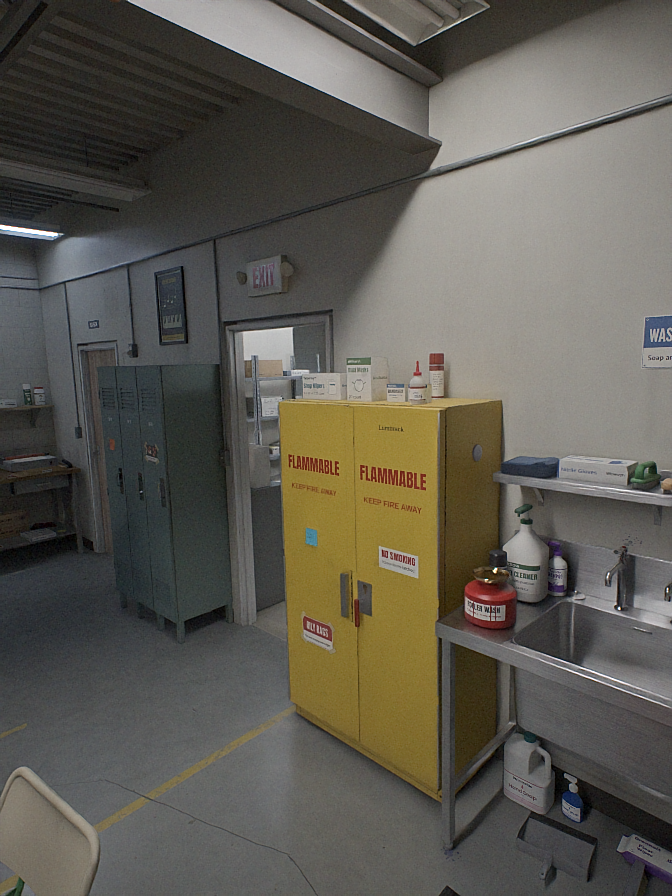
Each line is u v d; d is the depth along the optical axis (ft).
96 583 15.854
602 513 7.026
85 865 4.169
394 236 8.672
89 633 12.895
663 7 5.971
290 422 8.615
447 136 7.845
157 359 14.177
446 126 7.837
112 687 10.707
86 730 9.478
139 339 14.687
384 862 6.865
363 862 6.871
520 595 7.053
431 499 6.947
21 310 18.658
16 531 18.067
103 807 7.834
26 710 10.088
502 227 7.455
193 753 8.837
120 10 4.810
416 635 7.399
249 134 10.688
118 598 14.785
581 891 6.468
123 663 11.553
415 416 6.955
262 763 8.574
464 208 7.800
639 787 6.987
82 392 17.740
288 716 9.678
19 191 12.916
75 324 17.350
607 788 7.453
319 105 6.604
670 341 6.272
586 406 6.993
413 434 7.012
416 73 7.554
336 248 9.529
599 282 6.711
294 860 6.922
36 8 6.321
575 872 6.626
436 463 6.826
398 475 7.264
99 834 7.394
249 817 7.579
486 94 7.388
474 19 7.381
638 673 6.584
